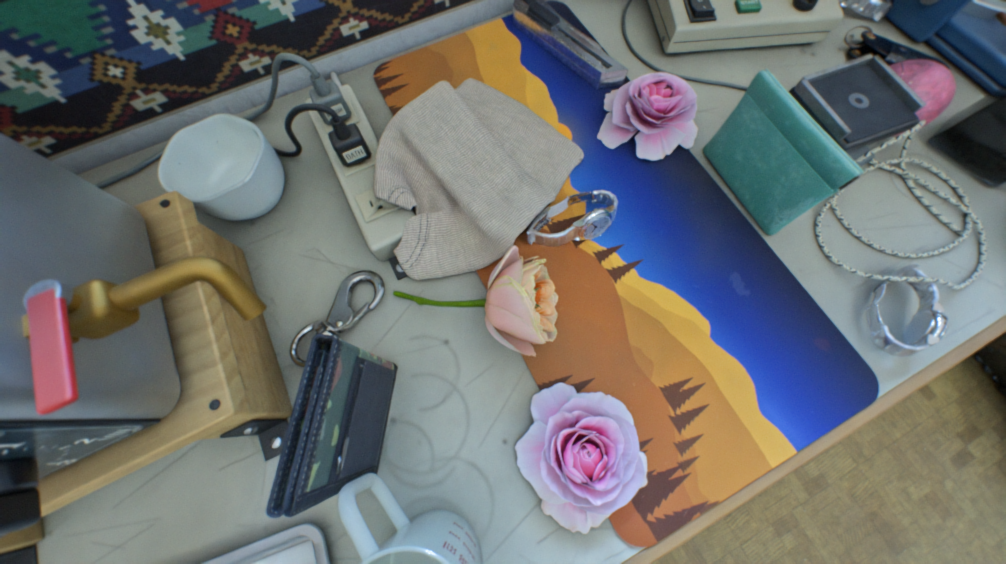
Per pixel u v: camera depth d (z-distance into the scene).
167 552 0.278
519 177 0.341
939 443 1.100
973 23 0.408
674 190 0.373
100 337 0.167
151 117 0.384
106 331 0.165
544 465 0.262
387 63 0.434
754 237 0.354
